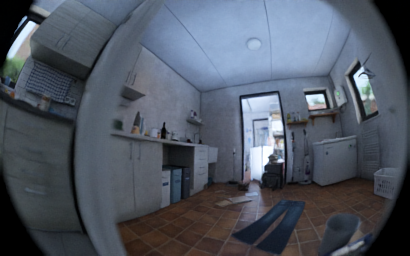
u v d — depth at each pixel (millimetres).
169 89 2351
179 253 485
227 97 3157
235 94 3068
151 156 1165
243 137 2722
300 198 1144
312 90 2205
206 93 3498
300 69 2027
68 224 237
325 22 719
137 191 924
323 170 1269
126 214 783
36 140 208
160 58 2103
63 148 407
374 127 487
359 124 901
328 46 1113
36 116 217
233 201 1492
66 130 445
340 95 1400
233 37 1598
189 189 1764
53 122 351
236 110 2962
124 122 1436
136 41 492
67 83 659
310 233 413
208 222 972
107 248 190
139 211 925
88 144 295
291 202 1109
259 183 2366
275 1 810
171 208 1251
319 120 1920
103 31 772
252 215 1040
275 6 886
